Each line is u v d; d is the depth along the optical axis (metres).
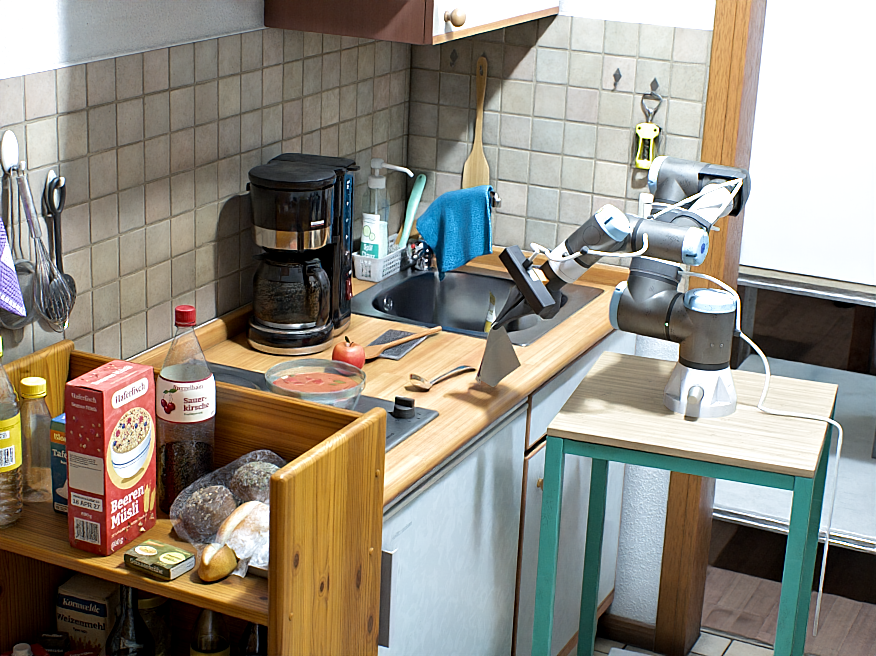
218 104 2.908
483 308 3.540
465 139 3.575
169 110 2.773
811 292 3.713
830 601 3.976
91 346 2.686
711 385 2.775
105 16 2.573
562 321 3.230
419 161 3.641
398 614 2.579
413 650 2.663
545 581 2.793
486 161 3.559
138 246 2.757
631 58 3.358
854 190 3.592
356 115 3.397
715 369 2.776
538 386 2.949
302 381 2.667
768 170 3.664
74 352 2.563
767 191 3.678
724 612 3.897
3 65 2.374
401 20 2.880
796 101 3.595
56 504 2.436
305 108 3.194
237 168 3.003
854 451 4.322
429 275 3.524
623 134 3.408
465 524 2.777
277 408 2.412
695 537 3.581
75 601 2.609
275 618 2.153
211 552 2.256
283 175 2.887
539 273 2.669
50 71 2.466
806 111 3.591
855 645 3.768
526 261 2.637
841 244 3.637
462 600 2.828
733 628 3.822
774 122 3.629
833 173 3.602
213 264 2.985
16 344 2.505
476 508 2.812
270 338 2.951
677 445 2.654
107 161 2.636
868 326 5.512
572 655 3.611
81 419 2.257
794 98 3.595
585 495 3.374
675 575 3.621
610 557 3.625
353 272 3.464
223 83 2.908
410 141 3.638
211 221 2.953
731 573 4.099
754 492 4.030
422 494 2.583
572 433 2.697
